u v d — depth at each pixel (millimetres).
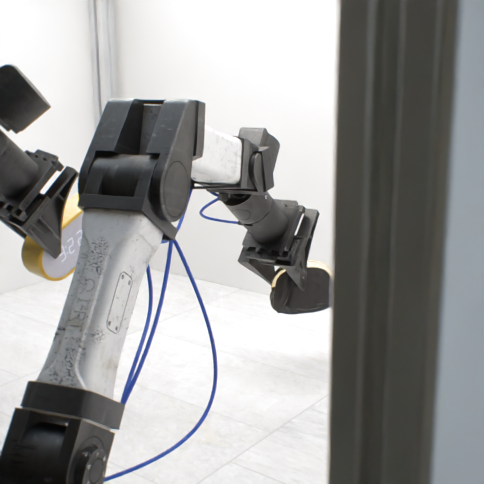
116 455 911
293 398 1059
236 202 988
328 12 1311
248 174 926
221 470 876
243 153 898
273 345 1254
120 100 744
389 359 276
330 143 1362
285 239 1052
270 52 1402
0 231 1521
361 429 291
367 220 271
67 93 1606
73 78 1613
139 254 688
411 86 249
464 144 253
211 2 1462
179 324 1357
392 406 279
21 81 856
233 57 1456
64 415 614
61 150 1615
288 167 1429
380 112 266
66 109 1610
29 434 618
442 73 242
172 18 1531
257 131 1013
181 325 1352
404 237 262
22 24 1493
